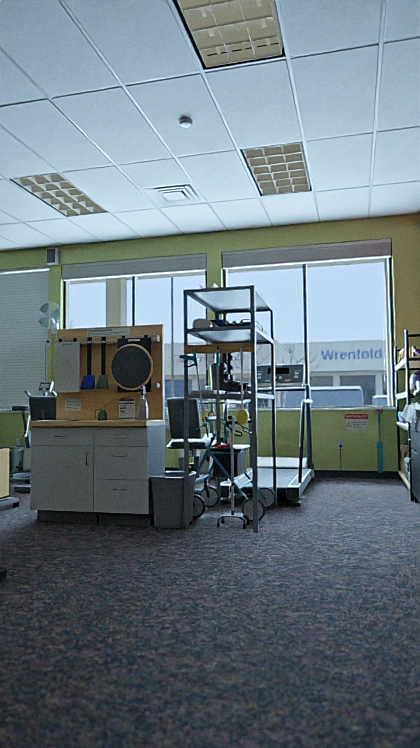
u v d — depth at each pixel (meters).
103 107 4.377
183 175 5.673
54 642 2.134
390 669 1.888
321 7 3.303
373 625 2.268
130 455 4.223
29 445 7.128
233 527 4.145
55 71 3.903
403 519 4.376
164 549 3.521
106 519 4.320
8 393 8.199
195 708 1.656
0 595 2.680
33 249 8.201
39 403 6.135
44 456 4.404
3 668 1.924
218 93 4.197
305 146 5.078
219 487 5.092
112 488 4.243
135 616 2.392
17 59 3.765
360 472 6.853
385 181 5.873
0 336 8.290
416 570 3.019
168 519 4.144
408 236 6.885
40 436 4.423
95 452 4.296
